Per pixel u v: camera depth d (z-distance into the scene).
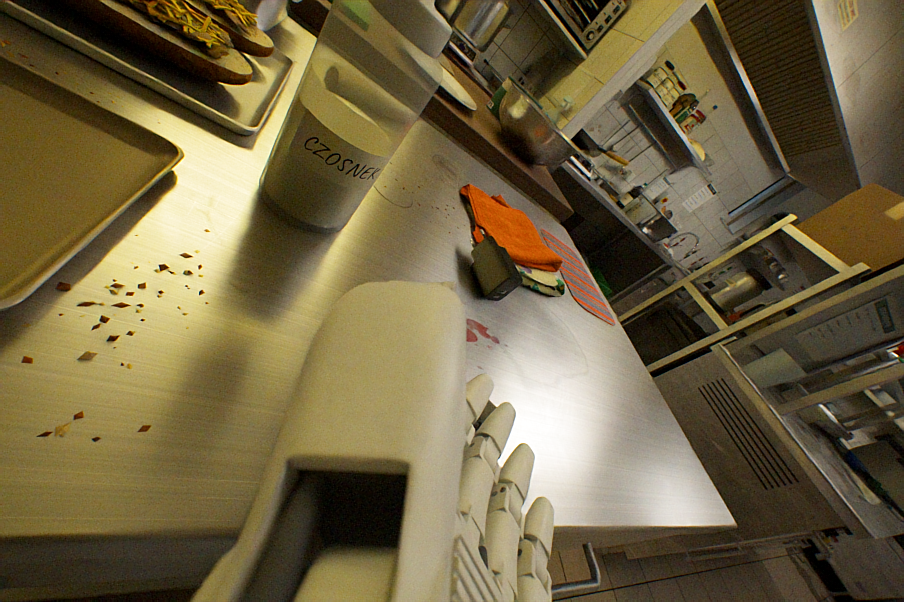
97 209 0.161
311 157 0.207
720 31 2.259
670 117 2.522
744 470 1.173
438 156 0.553
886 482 1.807
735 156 3.104
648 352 1.643
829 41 1.620
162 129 0.219
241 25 0.301
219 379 0.153
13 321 0.122
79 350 0.128
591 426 0.340
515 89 0.751
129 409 0.127
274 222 0.232
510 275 0.336
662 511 0.328
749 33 2.244
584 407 0.354
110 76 0.218
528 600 0.108
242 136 0.266
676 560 1.808
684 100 2.506
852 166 2.210
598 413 0.366
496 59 2.333
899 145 2.158
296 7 0.512
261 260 0.206
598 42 2.087
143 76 0.223
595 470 0.298
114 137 0.190
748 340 1.290
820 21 1.551
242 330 0.173
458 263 0.370
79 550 0.110
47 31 0.201
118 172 0.179
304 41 0.480
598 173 2.805
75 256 0.146
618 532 0.279
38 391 0.115
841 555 2.999
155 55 0.254
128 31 0.224
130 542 0.110
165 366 0.143
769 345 1.353
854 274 1.133
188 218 0.192
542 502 0.148
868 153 2.133
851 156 2.134
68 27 0.216
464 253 0.394
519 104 0.740
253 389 0.159
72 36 0.203
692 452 0.476
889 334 1.393
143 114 0.216
